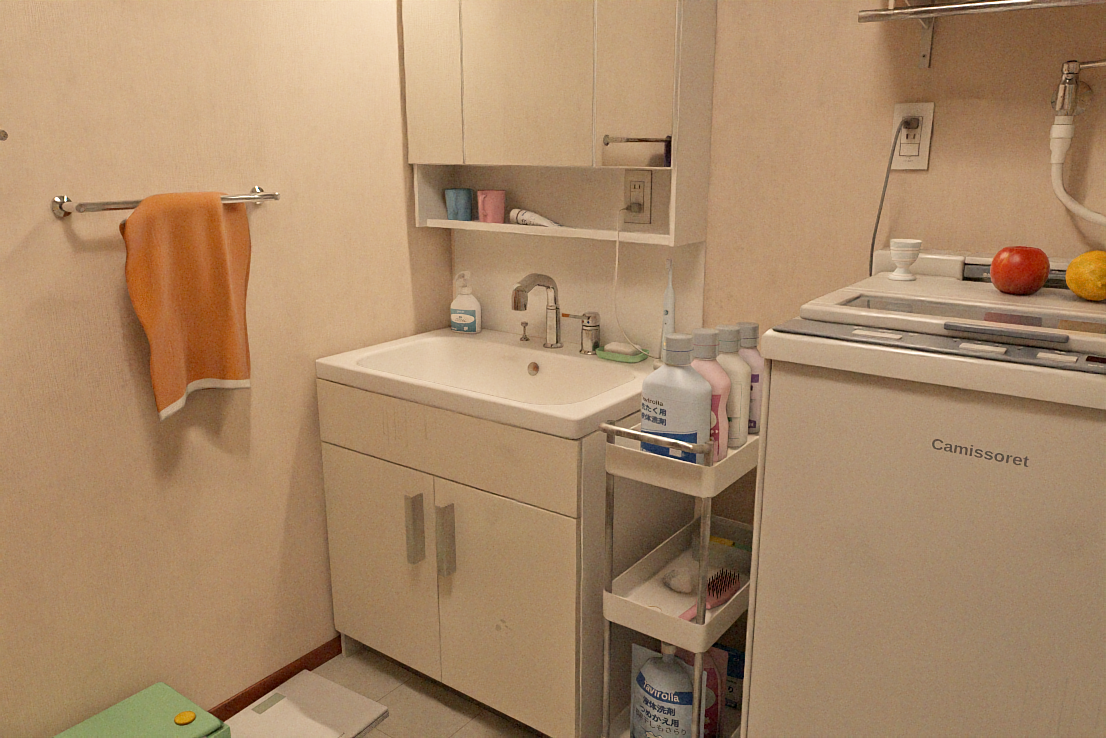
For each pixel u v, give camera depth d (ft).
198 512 5.949
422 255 7.349
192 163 5.529
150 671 5.831
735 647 6.704
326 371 6.408
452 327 7.378
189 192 5.303
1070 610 3.325
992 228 5.024
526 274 7.144
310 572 6.859
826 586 3.921
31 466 5.002
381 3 6.582
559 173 6.721
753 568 4.131
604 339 6.807
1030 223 4.902
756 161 5.793
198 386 5.569
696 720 5.088
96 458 5.308
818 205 5.604
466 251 7.492
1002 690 3.543
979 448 3.401
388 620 6.603
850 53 5.293
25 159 4.733
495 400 5.449
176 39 5.322
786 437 3.887
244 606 6.385
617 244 6.094
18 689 5.133
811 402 3.781
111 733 5.281
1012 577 3.428
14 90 4.639
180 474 5.792
